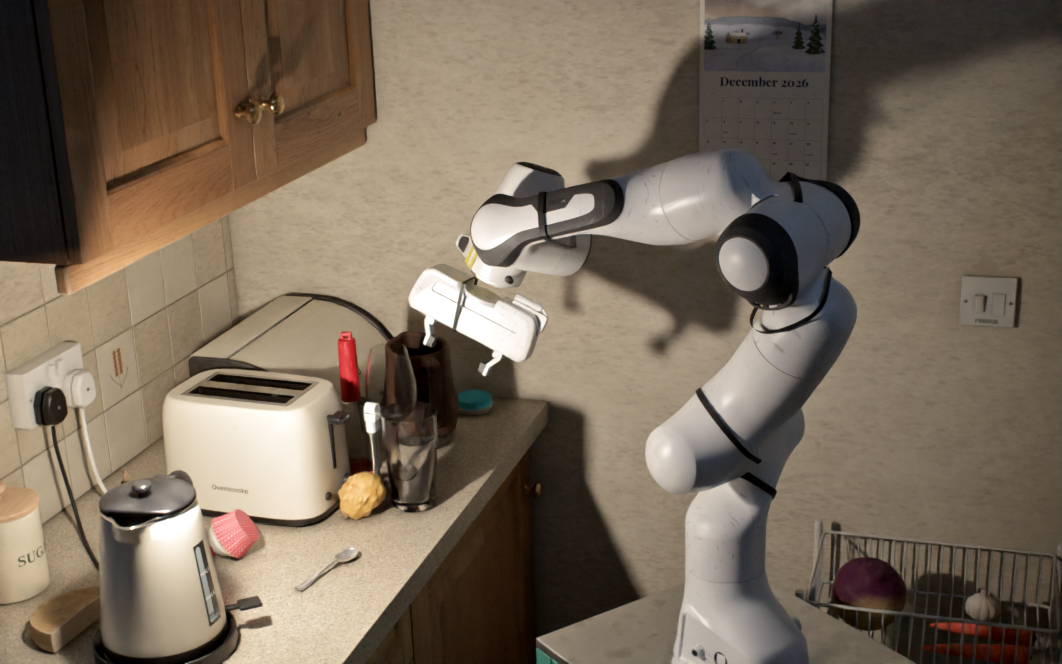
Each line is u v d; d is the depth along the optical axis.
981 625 2.410
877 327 2.477
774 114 2.405
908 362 2.481
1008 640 2.383
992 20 2.268
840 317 1.785
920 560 2.591
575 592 2.817
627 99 2.474
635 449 2.682
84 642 1.933
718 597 2.019
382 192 2.661
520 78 2.517
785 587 2.684
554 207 1.931
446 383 2.480
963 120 2.328
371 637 1.952
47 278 2.240
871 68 2.343
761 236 1.722
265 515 2.232
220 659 1.868
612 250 2.570
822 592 2.666
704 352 2.582
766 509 2.009
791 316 1.794
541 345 2.668
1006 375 2.440
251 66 2.154
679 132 2.467
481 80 2.538
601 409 2.675
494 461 2.447
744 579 2.016
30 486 2.234
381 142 2.630
